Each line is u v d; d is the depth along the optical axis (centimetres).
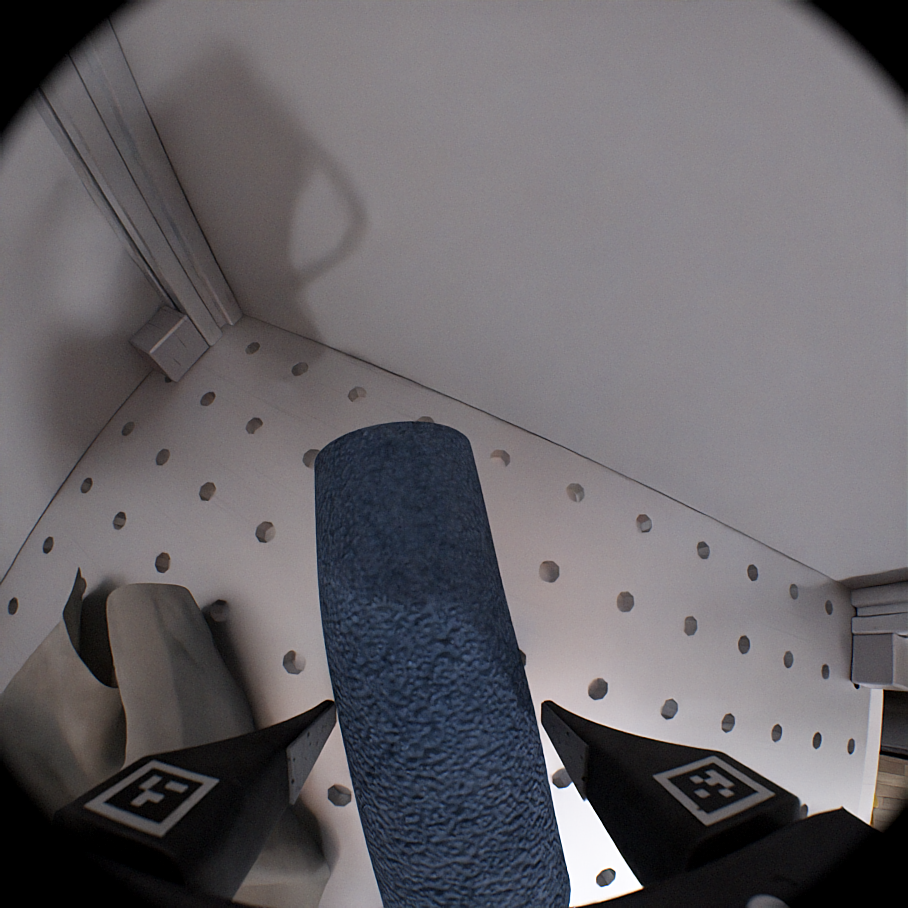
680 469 17.5
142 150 10.1
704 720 14.0
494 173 9.0
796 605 17.5
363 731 8.5
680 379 12.7
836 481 12.0
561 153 7.7
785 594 17.8
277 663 13.7
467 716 8.6
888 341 6.5
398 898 6.0
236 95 8.3
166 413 18.8
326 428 19.8
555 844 7.7
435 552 11.0
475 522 12.7
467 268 12.9
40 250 9.5
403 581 10.3
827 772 11.9
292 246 15.2
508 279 12.6
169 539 15.4
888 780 64.0
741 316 9.2
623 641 16.0
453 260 12.8
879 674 13.0
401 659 9.2
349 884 9.0
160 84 7.9
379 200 11.4
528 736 9.4
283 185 11.9
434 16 5.3
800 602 17.6
